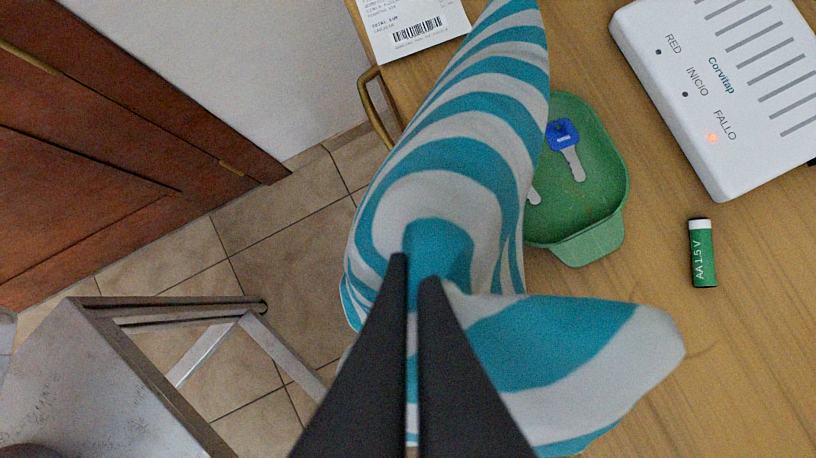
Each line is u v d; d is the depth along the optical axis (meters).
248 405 1.275
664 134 0.412
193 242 1.343
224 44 0.760
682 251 0.400
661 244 0.402
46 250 1.105
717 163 0.376
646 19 0.395
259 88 0.913
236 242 1.330
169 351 1.314
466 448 0.085
